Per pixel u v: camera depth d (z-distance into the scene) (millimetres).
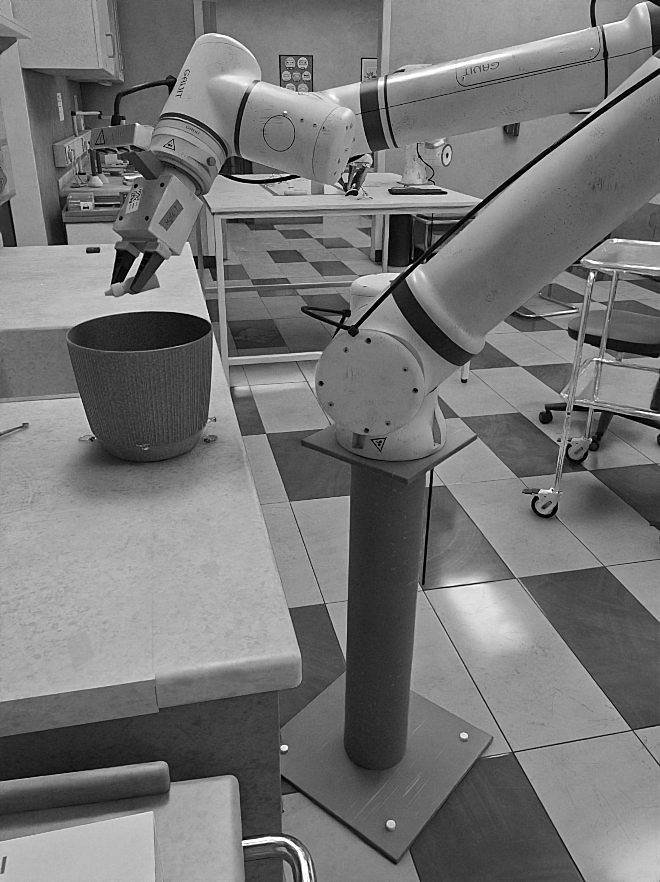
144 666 620
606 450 3069
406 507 1306
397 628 1421
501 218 911
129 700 611
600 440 3041
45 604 695
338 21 11225
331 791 1531
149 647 642
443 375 1016
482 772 1592
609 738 1679
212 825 545
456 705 1768
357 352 985
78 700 599
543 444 3119
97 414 932
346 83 11619
